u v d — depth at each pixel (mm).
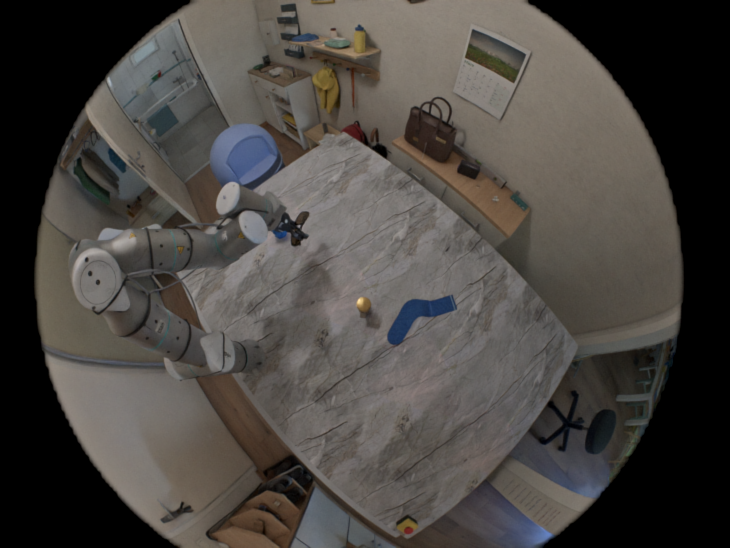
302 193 1135
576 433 1298
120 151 899
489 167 1108
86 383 549
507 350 864
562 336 863
